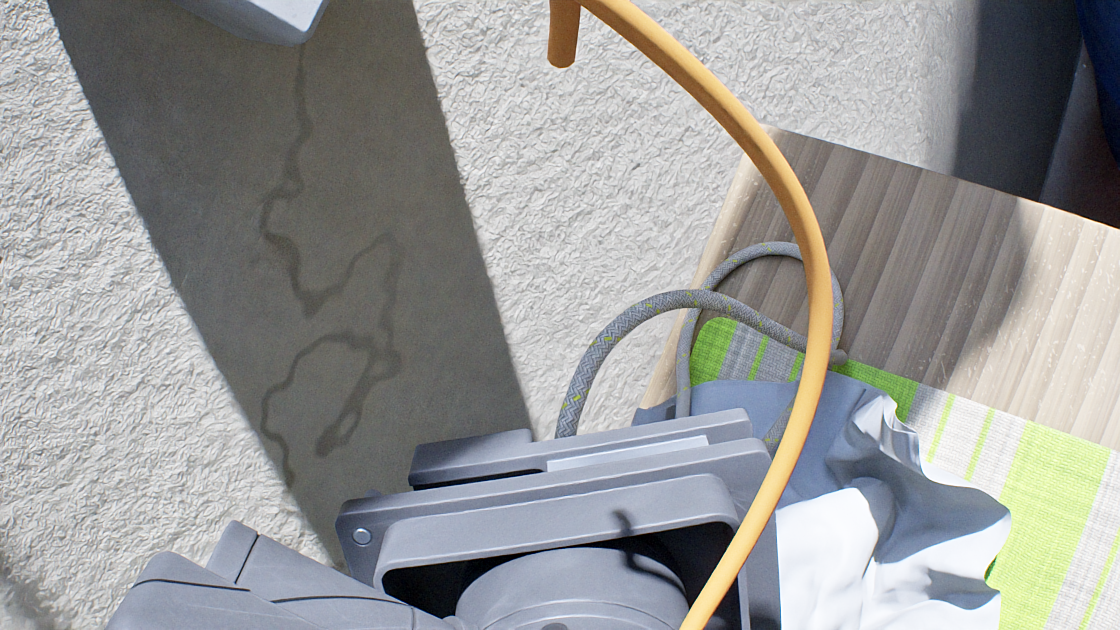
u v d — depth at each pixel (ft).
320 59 0.973
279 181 0.985
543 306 1.387
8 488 0.823
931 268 1.361
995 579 1.185
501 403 1.383
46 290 0.809
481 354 1.318
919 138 2.343
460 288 1.247
